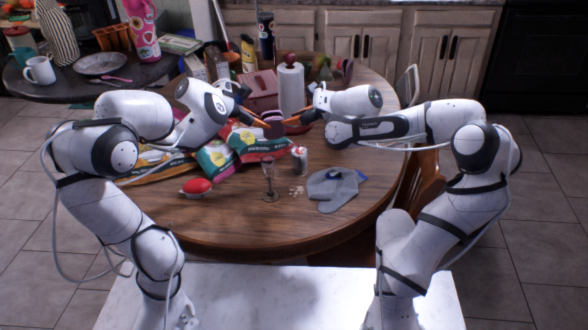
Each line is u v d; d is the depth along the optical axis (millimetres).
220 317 1376
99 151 890
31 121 3659
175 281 1254
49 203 2872
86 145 904
